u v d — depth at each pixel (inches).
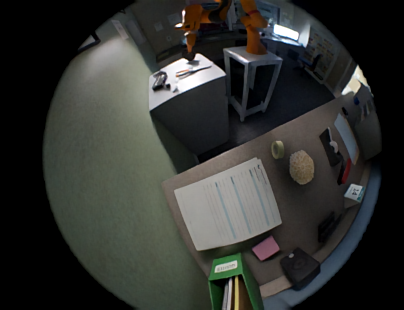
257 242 9.69
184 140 35.47
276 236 9.43
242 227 9.95
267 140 13.22
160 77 20.61
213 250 10.19
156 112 20.12
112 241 3.13
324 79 47.34
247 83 29.94
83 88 2.83
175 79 20.55
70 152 2.24
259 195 10.71
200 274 8.32
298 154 11.80
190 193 11.95
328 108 12.71
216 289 4.78
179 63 23.61
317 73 54.29
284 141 12.78
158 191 12.45
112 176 6.28
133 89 13.93
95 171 4.55
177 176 13.72
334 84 39.56
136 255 4.12
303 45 41.58
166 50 49.14
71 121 2.22
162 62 46.11
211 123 33.24
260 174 11.35
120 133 9.00
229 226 10.22
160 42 43.10
